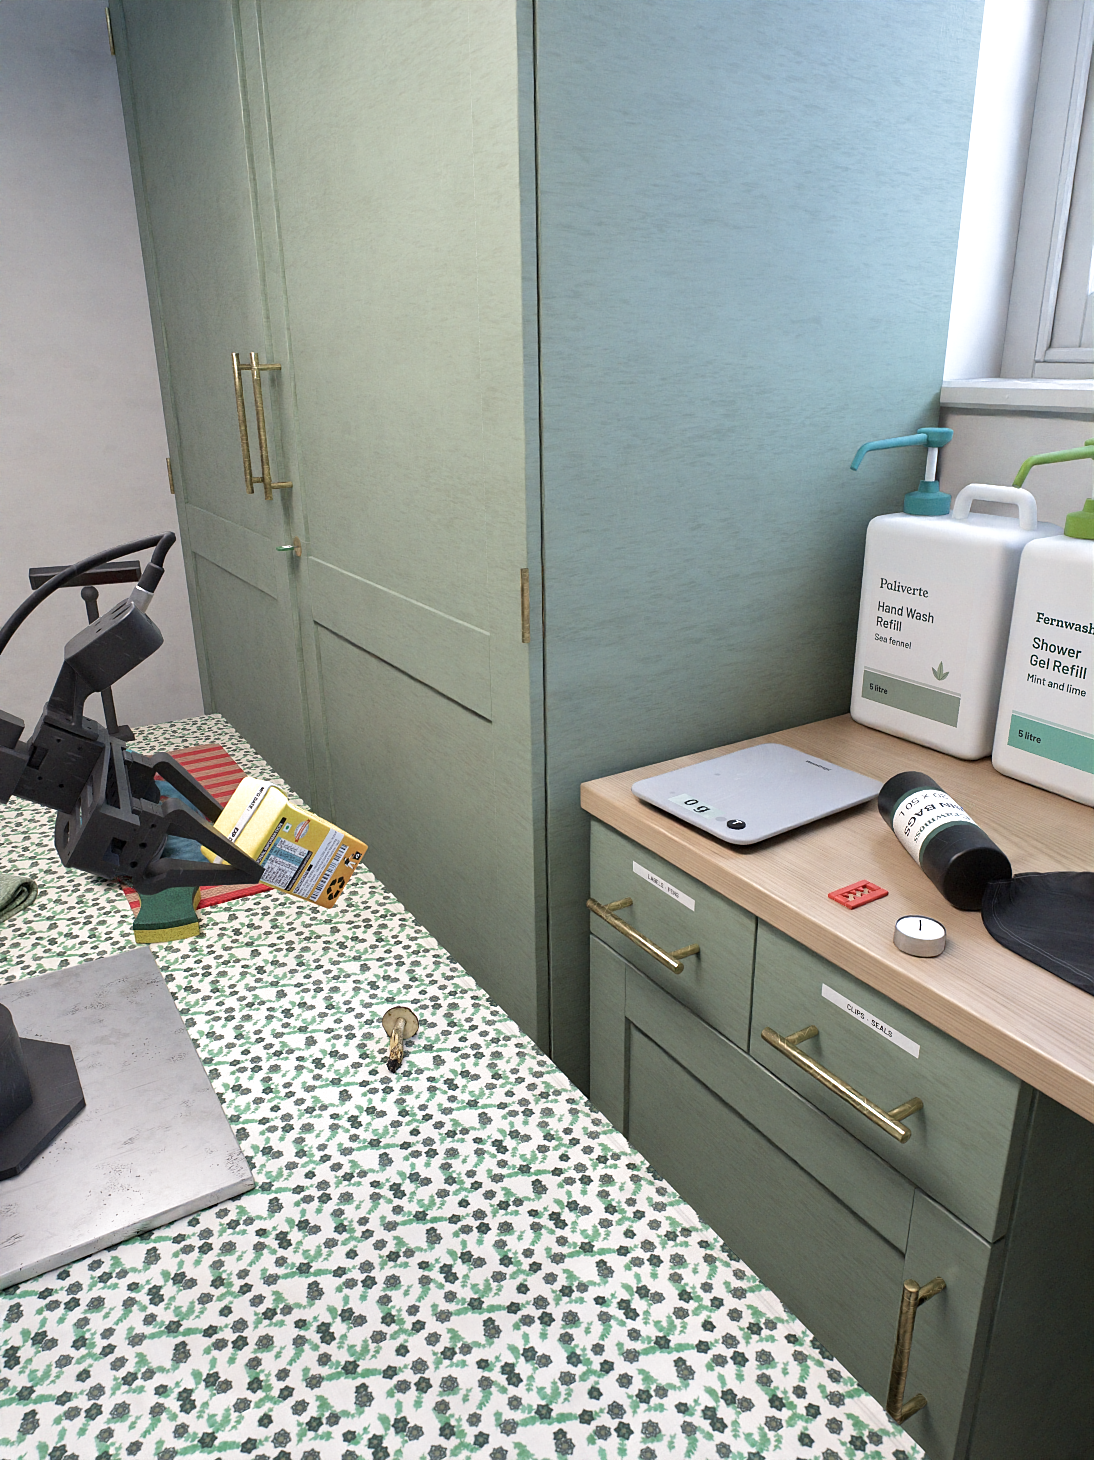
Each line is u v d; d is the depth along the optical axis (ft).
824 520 4.047
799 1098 3.044
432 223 3.528
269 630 6.126
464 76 3.181
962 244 4.193
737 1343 2.285
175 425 7.011
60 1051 3.164
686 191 3.299
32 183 6.648
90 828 1.768
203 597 7.360
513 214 3.061
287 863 2.172
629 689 3.769
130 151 6.594
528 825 3.746
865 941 2.688
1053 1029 2.331
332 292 4.363
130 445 7.400
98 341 7.104
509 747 3.753
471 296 3.403
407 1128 2.934
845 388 3.905
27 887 4.197
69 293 6.932
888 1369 2.980
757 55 3.292
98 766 1.897
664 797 3.424
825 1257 3.126
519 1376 2.218
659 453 3.537
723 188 3.368
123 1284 2.452
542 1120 2.957
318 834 2.219
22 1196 2.656
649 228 3.267
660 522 3.625
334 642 5.198
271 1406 2.162
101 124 6.753
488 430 3.434
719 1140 3.489
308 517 5.163
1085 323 4.216
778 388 3.732
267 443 5.409
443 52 3.256
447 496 3.831
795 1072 3.034
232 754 5.707
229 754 5.708
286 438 5.143
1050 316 4.290
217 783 5.288
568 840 3.823
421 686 4.379
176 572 7.823
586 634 3.595
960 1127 2.533
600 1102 4.107
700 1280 2.441
